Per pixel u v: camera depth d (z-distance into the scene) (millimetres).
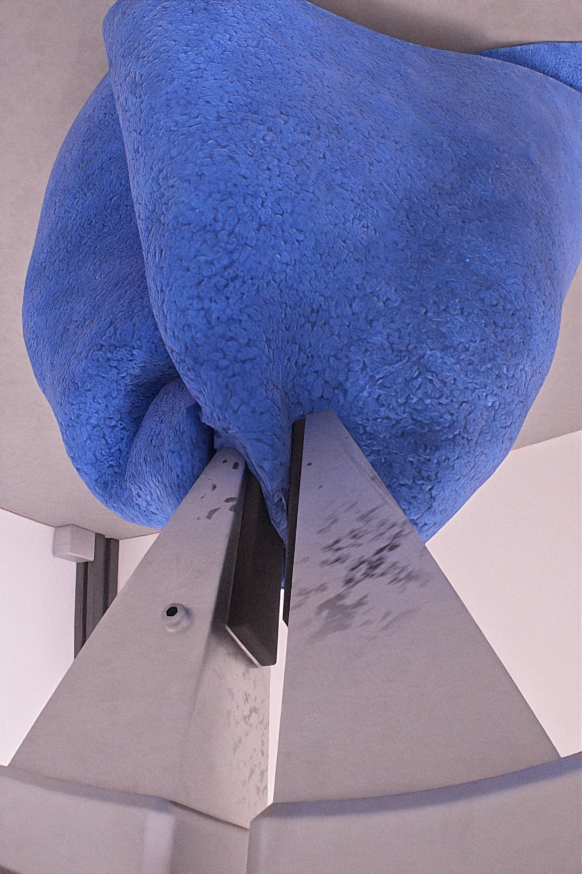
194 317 65
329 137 74
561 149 111
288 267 68
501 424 81
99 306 84
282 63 70
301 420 71
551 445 404
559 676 326
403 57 95
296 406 73
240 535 57
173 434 72
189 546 55
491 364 79
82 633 537
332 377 74
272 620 55
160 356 78
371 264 76
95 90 109
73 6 100
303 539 51
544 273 90
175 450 71
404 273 77
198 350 65
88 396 78
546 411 360
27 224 182
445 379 76
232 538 56
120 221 97
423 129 89
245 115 66
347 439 63
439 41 123
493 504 412
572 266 113
